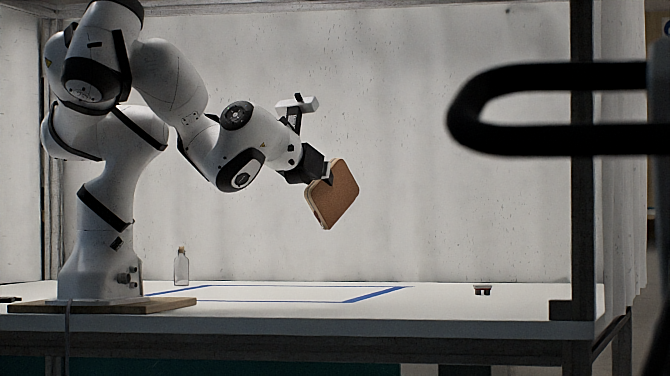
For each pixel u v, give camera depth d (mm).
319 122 4131
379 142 4095
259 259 4170
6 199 4111
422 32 4069
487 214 4035
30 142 4200
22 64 4169
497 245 4030
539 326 2666
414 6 4036
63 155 3016
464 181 4033
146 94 2749
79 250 2971
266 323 2787
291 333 2775
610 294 2654
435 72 4056
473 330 2694
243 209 4177
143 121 2976
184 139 3016
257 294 3512
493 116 4029
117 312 2871
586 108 2650
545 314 2815
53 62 2772
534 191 3985
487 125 1201
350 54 4109
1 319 2916
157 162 4244
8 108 4119
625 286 3037
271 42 4171
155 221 4244
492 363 2695
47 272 4258
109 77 2679
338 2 4070
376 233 4088
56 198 4253
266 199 4174
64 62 2692
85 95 2690
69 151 2994
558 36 3988
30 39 4215
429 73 4064
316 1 4085
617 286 2782
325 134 4128
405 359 2734
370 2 4039
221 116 2954
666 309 1326
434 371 4955
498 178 4027
